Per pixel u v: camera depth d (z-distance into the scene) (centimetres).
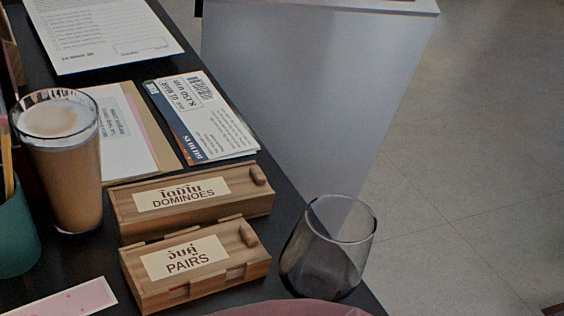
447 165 196.7
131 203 53.7
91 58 73.6
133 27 79.5
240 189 55.4
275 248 54.9
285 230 56.5
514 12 277.8
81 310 49.2
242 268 50.9
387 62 95.7
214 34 94.2
